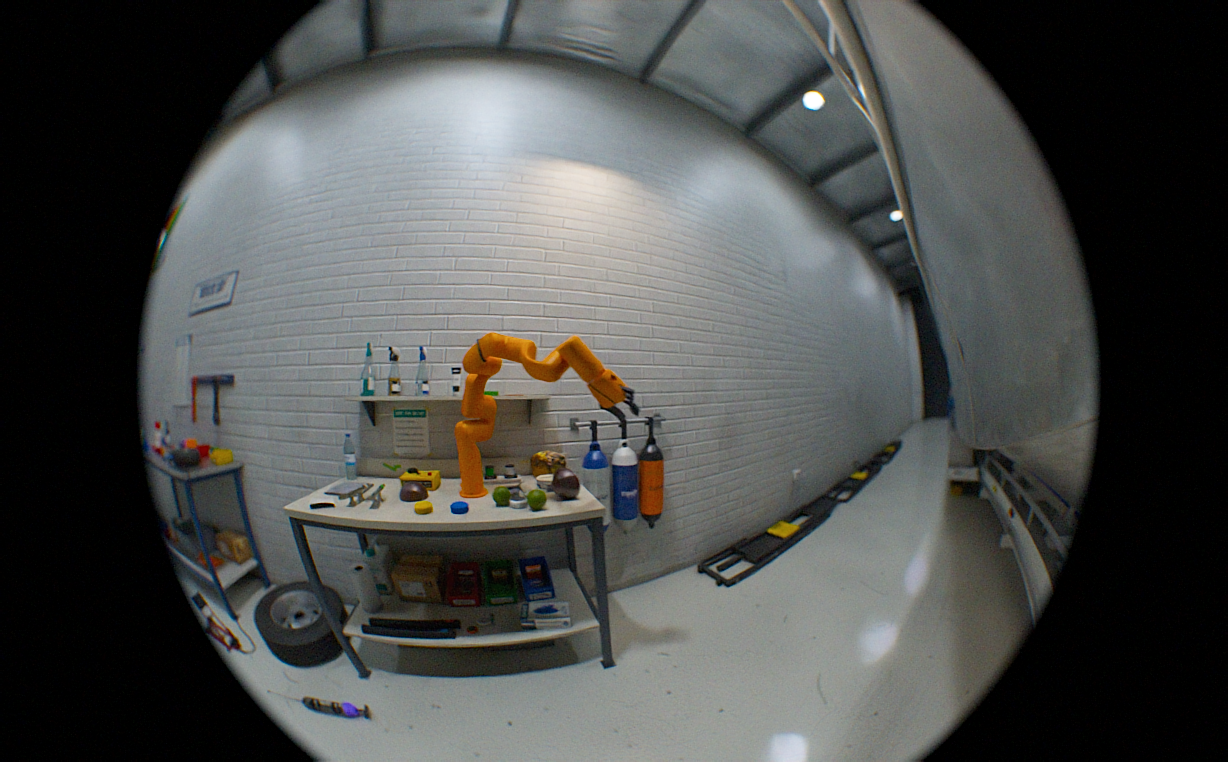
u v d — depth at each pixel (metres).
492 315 1.393
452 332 1.300
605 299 1.667
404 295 1.191
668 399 1.790
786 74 1.566
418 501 0.842
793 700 0.468
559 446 1.490
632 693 0.698
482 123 1.370
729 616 1.151
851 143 2.236
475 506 0.878
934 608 0.474
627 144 1.865
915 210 0.508
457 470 1.241
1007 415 0.268
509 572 1.234
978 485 1.185
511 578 1.225
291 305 0.842
